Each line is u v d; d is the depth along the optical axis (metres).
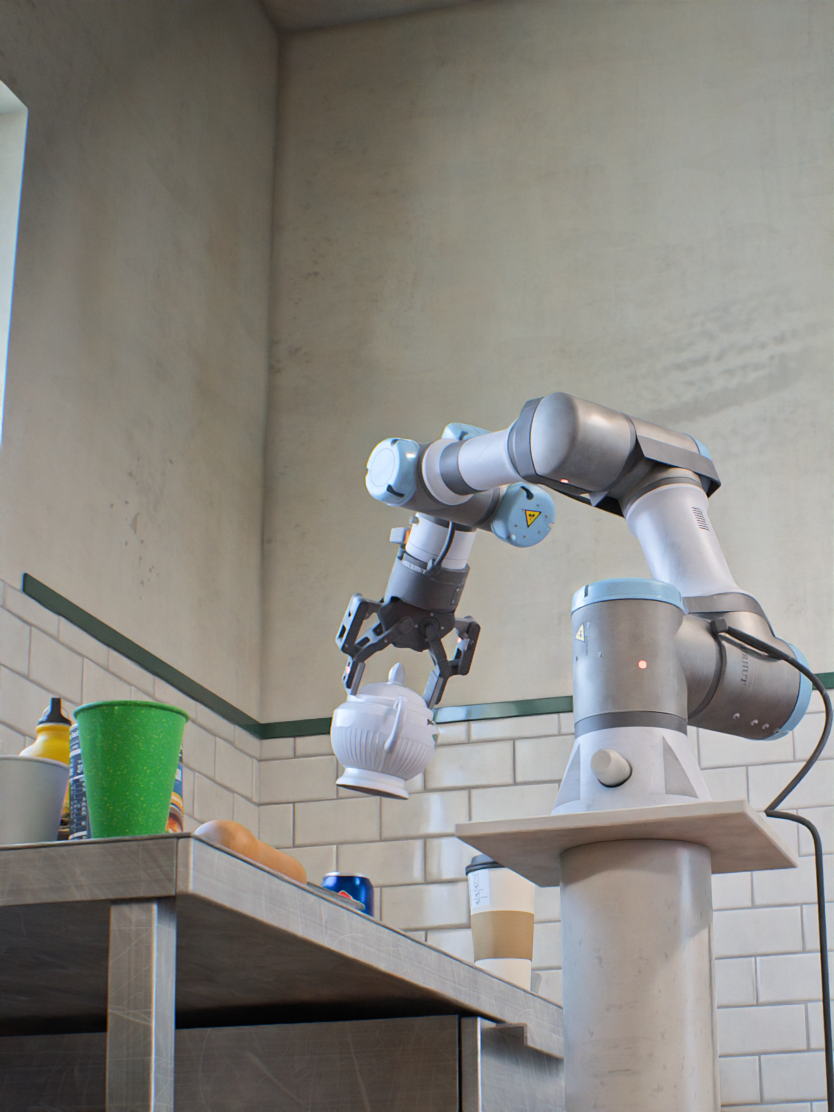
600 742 1.625
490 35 3.802
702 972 1.584
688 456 1.871
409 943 1.876
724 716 1.724
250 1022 2.228
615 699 1.633
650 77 3.707
